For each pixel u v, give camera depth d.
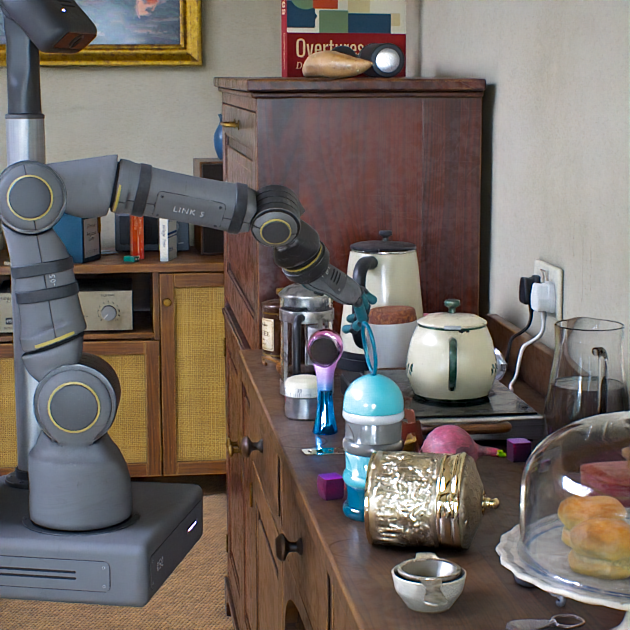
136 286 5.129
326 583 1.753
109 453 1.855
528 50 2.582
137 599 1.792
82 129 5.045
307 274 1.923
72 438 1.830
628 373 2.110
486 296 2.920
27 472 2.041
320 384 2.136
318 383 2.138
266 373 2.580
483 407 2.114
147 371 4.719
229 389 3.697
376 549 1.631
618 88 2.124
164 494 2.003
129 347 4.698
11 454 4.713
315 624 1.896
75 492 1.826
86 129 5.046
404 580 1.430
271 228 1.865
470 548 1.634
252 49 5.076
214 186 1.857
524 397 2.387
